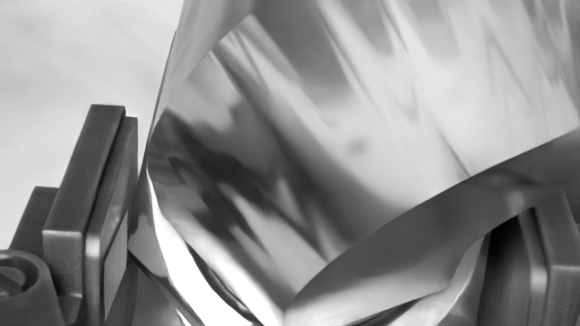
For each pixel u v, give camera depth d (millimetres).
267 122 138
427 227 144
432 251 156
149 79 238
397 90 130
